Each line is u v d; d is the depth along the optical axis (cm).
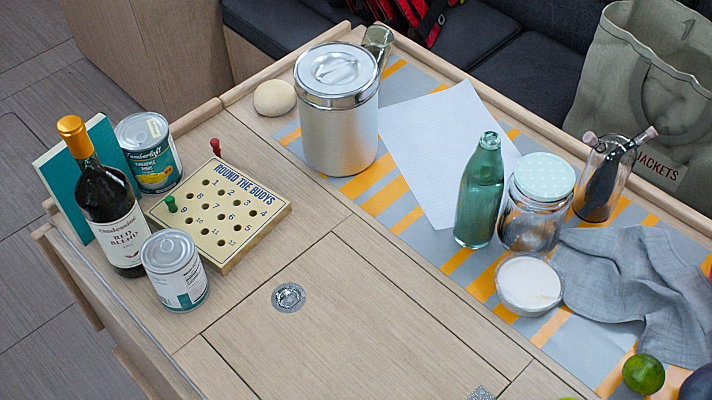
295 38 181.0
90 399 166.6
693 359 92.1
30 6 270.4
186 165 117.5
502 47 178.2
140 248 98.5
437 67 131.1
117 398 166.5
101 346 175.5
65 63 247.6
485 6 188.1
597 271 101.2
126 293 101.6
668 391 89.8
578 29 174.0
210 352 95.2
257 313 98.9
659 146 136.6
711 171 130.7
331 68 103.3
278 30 183.8
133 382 169.1
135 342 99.1
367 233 107.4
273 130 122.4
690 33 137.3
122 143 105.7
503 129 121.1
